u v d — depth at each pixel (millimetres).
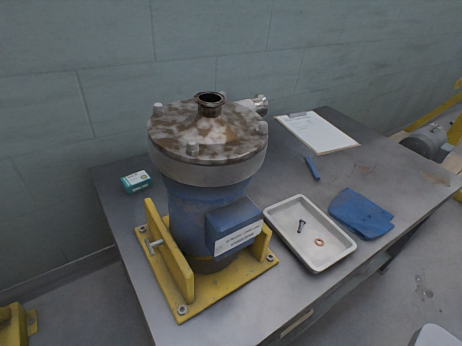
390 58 1618
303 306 561
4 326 929
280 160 963
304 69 1242
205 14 838
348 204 811
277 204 746
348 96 1596
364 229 732
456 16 1786
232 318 528
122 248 625
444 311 1221
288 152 1009
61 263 1082
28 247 954
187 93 964
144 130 950
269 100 1229
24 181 815
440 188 925
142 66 820
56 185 881
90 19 680
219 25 885
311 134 1121
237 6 883
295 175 903
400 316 1183
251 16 932
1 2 574
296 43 1122
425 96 2301
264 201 792
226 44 940
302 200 785
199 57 910
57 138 799
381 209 811
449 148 1362
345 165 978
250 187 834
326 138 1107
